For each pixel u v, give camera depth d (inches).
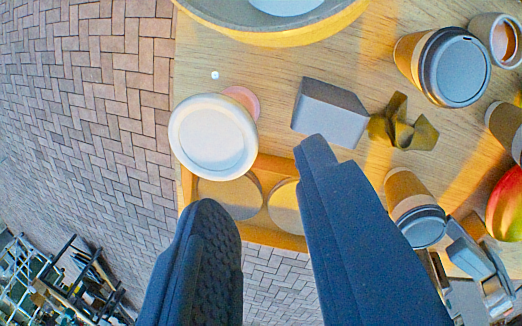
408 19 7.59
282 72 9.97
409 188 9.48
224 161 8.57
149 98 48.78
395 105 9.75
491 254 9.63
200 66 10.34
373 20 7.98
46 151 67.08
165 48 41.79
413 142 9.47
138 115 51.80
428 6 7.03
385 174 11.95
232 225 3.74
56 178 74.99
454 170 10.95
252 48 9.55
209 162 8.71
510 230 8.26
